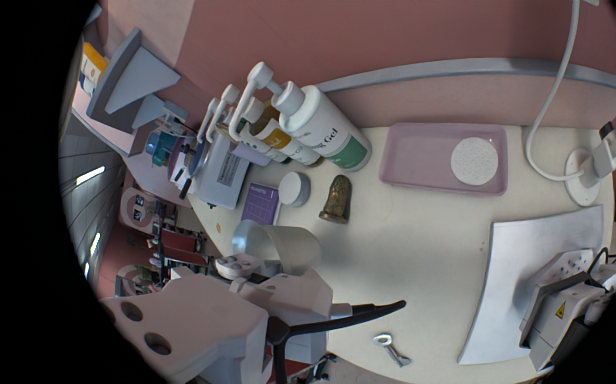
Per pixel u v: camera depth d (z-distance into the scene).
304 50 0.185
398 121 0.248
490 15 0.090
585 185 0.081
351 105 0.240
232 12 0.134
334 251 0.228
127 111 0.240
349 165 0.245
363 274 0.196
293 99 0.162
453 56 0.144
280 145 0.242
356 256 0.211
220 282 0.059
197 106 0.423
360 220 0.230
